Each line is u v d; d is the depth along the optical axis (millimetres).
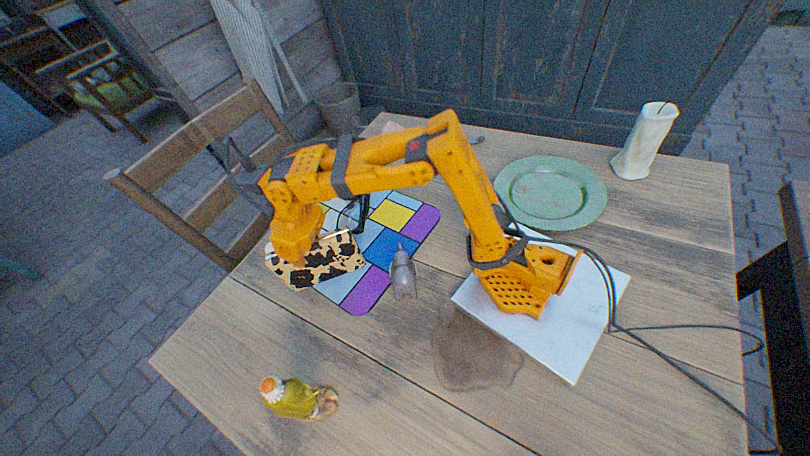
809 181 1269
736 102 1638
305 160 269
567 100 1504
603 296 370
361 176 250
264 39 1429
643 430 301
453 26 1501
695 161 498
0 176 2630
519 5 1305
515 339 356
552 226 446
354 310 432
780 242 1133
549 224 450
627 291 387
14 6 2745
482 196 256
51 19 2976
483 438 319
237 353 426
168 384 1197
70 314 1511
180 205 1919
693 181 474
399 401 354
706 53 1138
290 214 295
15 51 2785
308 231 334
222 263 691
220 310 476
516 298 370
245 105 672
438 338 390
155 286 1532
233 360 420
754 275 531
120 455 1071
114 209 2018
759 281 502
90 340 1392
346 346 405
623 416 310
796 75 1689
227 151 297
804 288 375
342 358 396
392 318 419
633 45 1222
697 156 1453
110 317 1456
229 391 395
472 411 335
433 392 354
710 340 338
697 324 350
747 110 1585
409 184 252
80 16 3131
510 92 1615
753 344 950
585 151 555
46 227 2023
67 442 1130
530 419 322
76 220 2013
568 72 1409
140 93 2431
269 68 1488
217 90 1493
